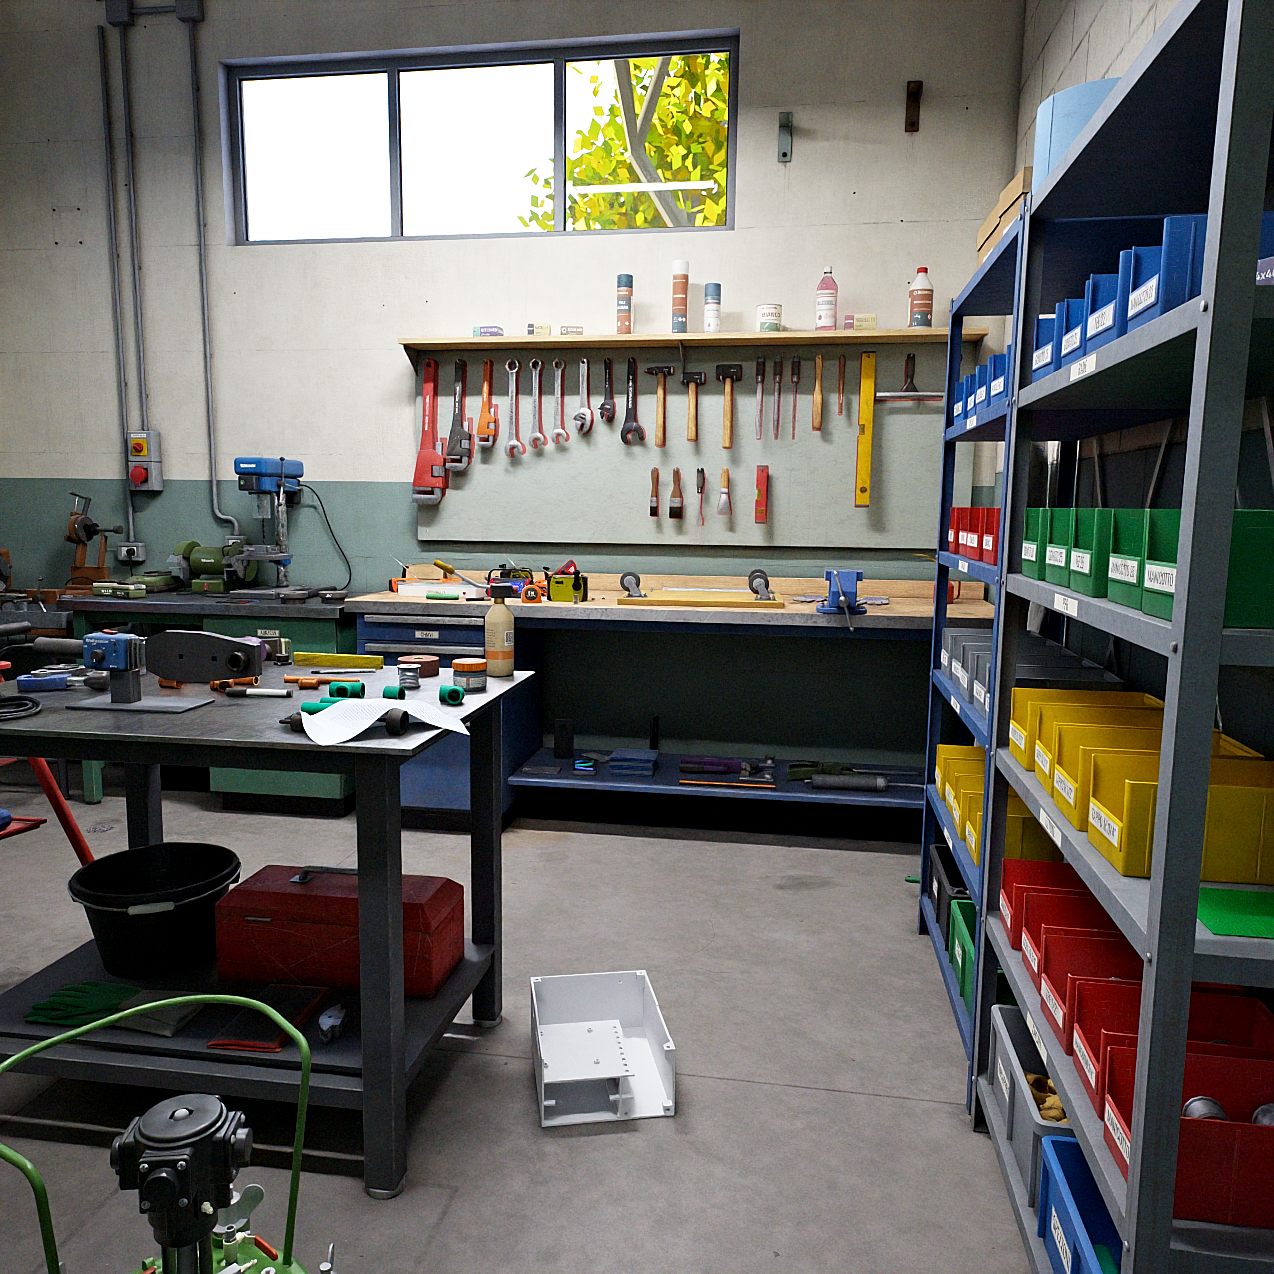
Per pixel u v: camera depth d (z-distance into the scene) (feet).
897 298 13.093
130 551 15.161
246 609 12.935
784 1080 7.403
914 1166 6.468
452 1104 7.067
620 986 8.022
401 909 6.037
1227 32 3.241
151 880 8.098
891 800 12.039
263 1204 6.062
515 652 12.971
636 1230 5.871
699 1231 5.869
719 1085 7.329
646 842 12.546
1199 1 3.515
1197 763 3.449
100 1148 6.575
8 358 15.296
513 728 12.997
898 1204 6.117
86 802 13.911
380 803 5.784
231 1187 4.148
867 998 8.646
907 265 13.021
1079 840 4.715
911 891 11.056
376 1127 6.064
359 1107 6.103
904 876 11.500
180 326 14.775
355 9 13.762
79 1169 6.372
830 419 13.317
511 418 13.851
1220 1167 3.789
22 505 15.585
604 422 13.817
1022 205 6.252
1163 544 3.979
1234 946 3.598
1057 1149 5.215
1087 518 5.092
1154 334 3.817
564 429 13.919
